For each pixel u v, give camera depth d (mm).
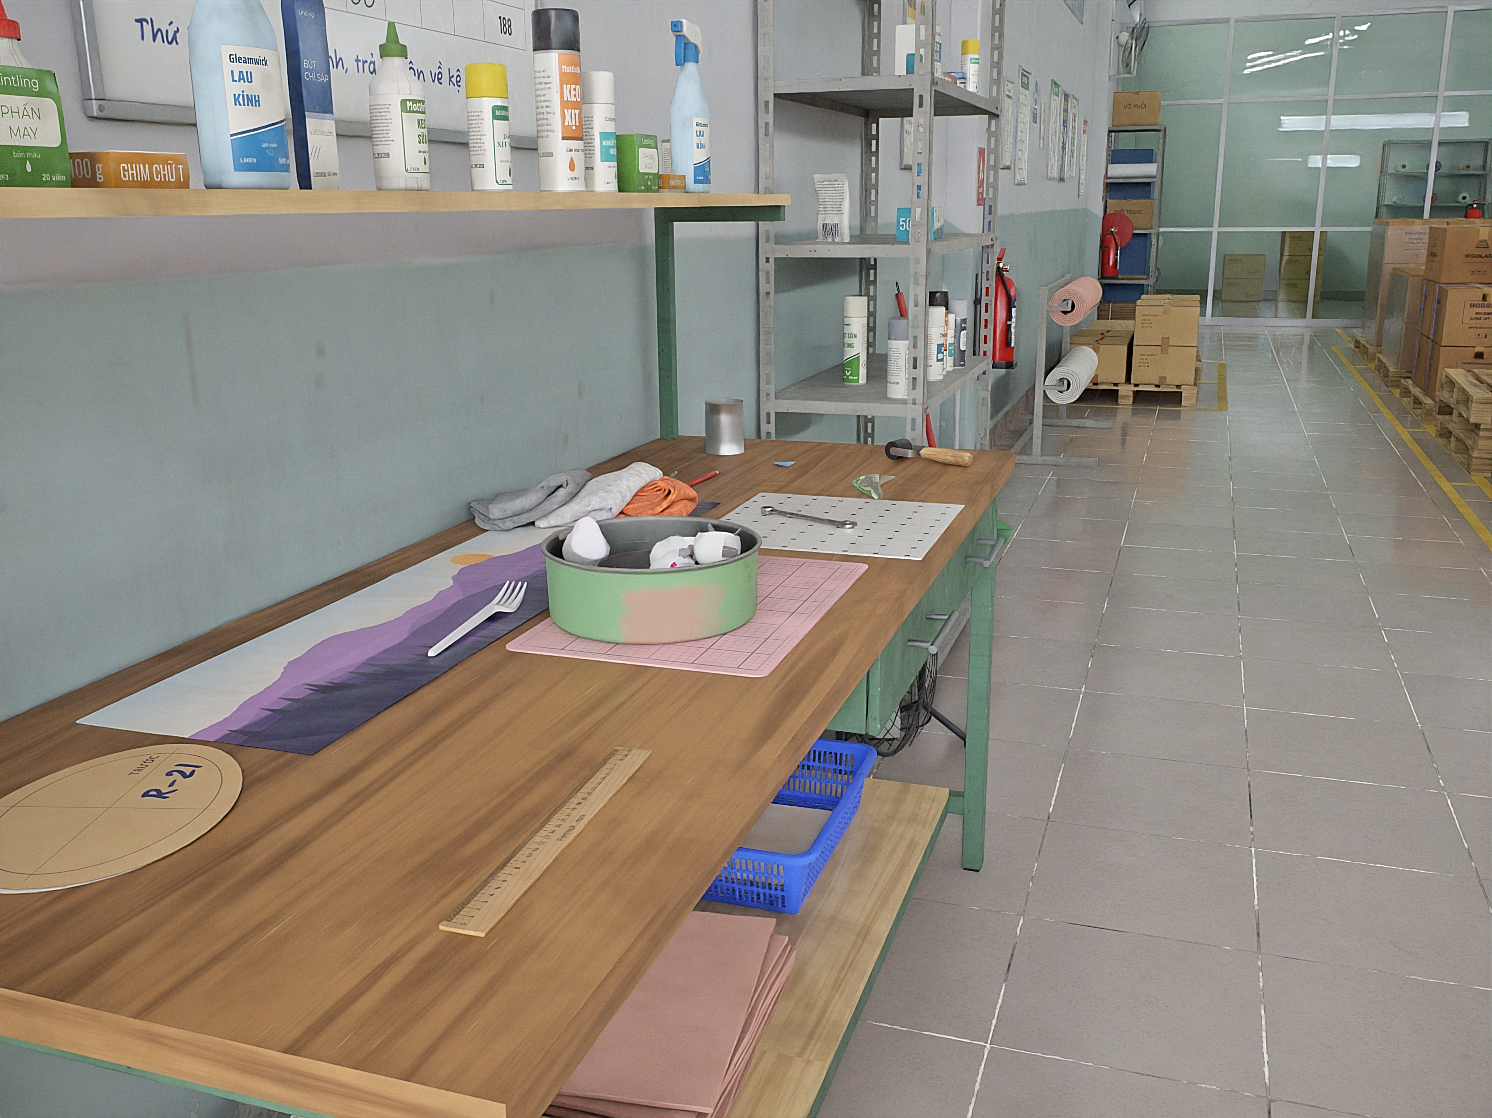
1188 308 8623
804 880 2197
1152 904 2574
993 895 2614
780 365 3543
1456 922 2499
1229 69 13622
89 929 886
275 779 1116
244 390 1561
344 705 1278
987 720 2626
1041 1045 2149
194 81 1157
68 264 1306
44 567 1306
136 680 1354
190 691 1319
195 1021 785
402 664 1390
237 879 950
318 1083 751
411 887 936
